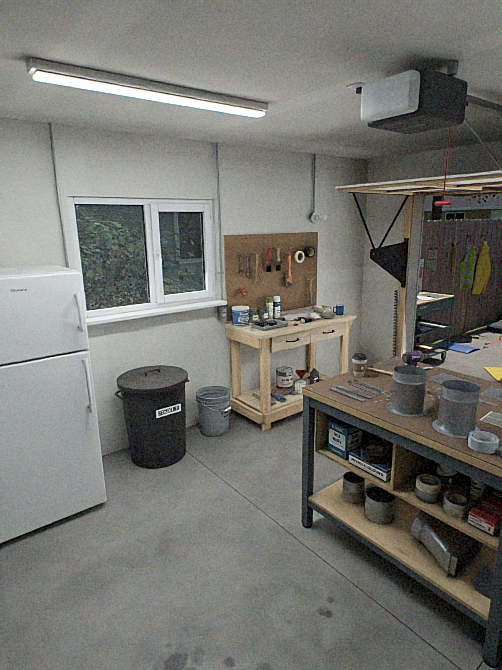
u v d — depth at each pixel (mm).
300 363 4733
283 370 4311
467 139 3658
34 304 2370
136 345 3507
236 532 2614
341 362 4382
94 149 3037
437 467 2175
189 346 3818
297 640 1936
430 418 2039
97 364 3338
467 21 1475
